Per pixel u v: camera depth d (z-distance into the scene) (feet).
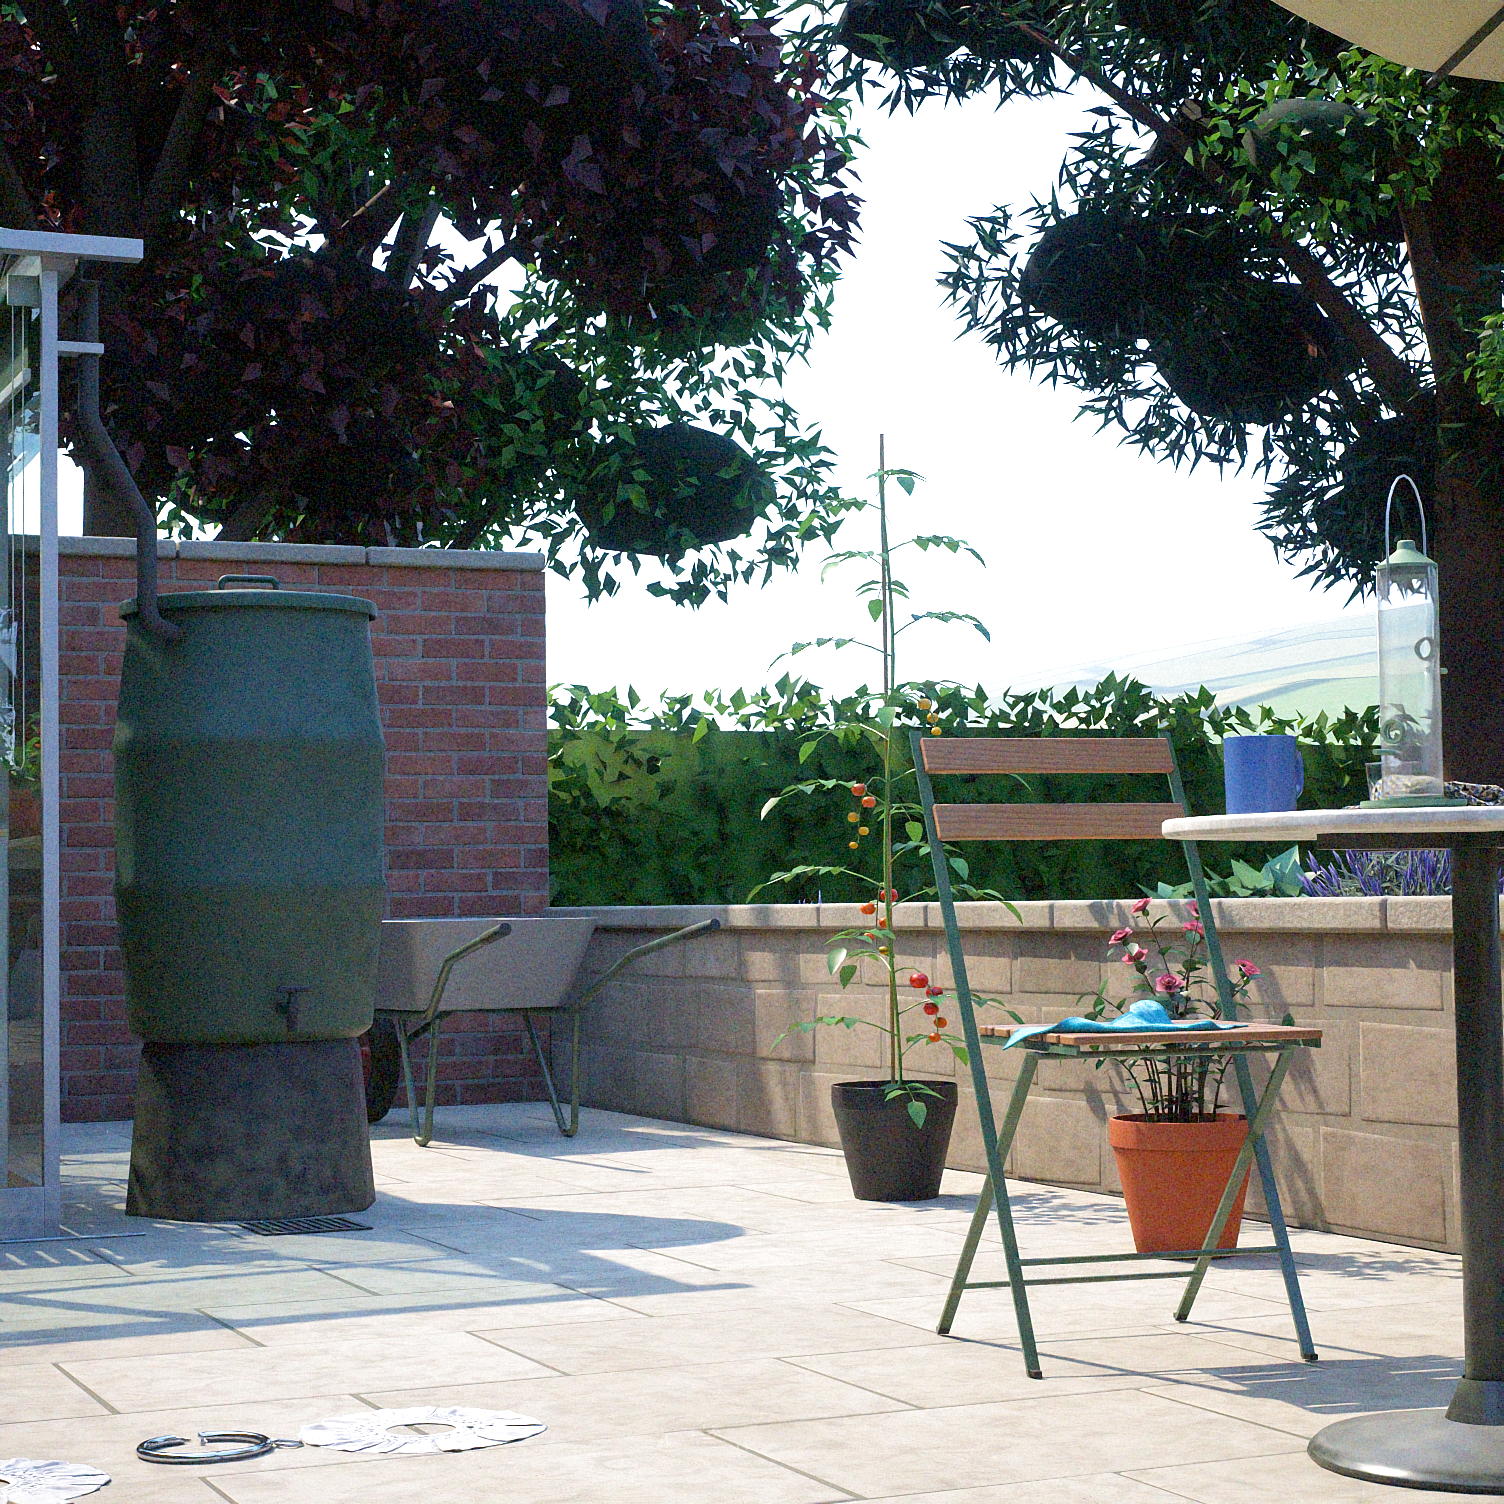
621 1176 22.097
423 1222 19.118
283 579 29.811
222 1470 10.789
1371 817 9.753
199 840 19.424
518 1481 10.484
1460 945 10.669
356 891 19.835
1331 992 17.741
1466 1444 10.292
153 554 19.327
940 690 20.948
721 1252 17.250
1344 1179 17.604
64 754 28.821
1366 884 20.447
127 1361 13.415
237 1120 19.474
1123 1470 10.536
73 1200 20.942
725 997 26.394
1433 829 10.089
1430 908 16.696
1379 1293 15.054
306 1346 13.786
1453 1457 10.176
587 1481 10.464
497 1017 30.477
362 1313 14.900
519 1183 21.665
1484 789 10.168
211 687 19.498
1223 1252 13.072
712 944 26.697
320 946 19.621
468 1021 30.349
